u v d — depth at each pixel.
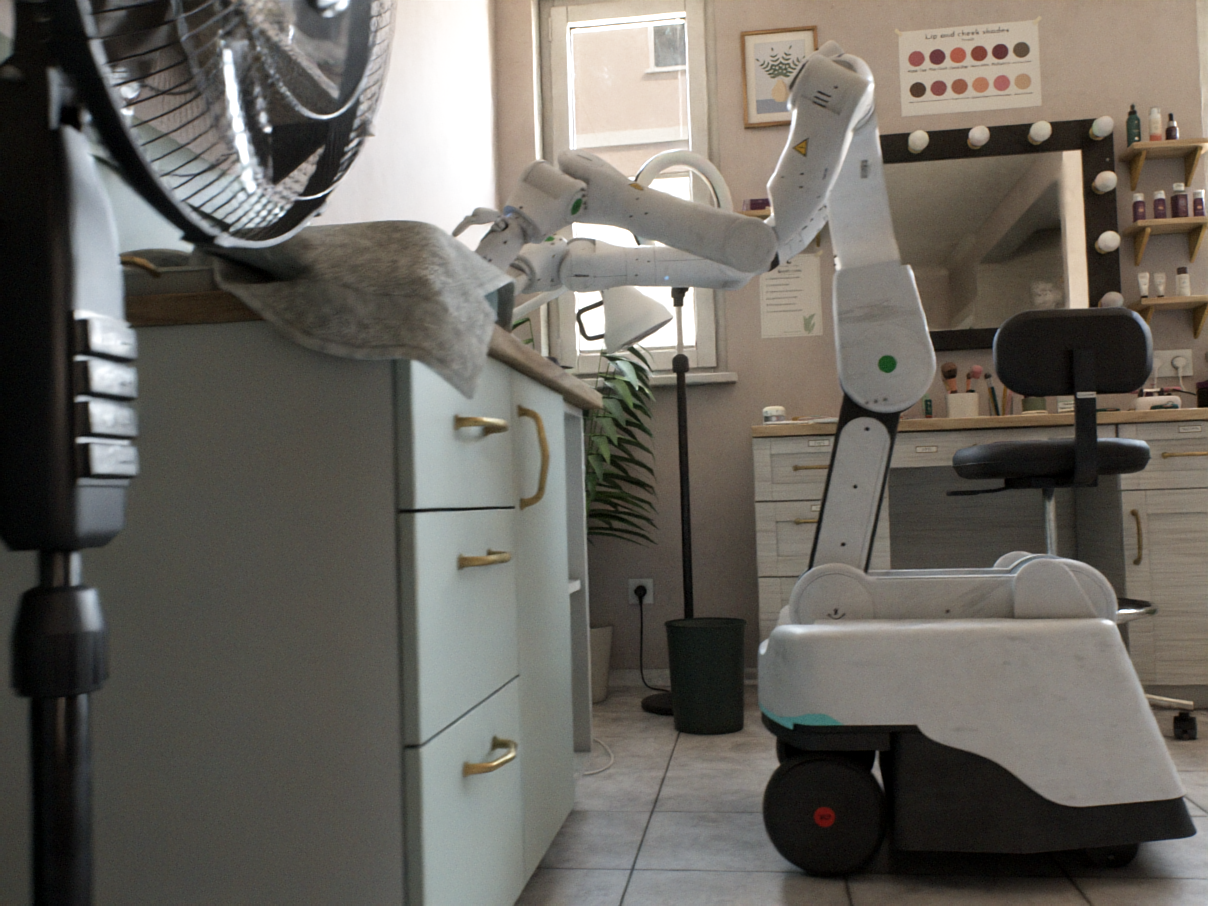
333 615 1.053
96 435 0.747
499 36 3.664
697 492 3.511
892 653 1.667
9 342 0.740
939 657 1.662
